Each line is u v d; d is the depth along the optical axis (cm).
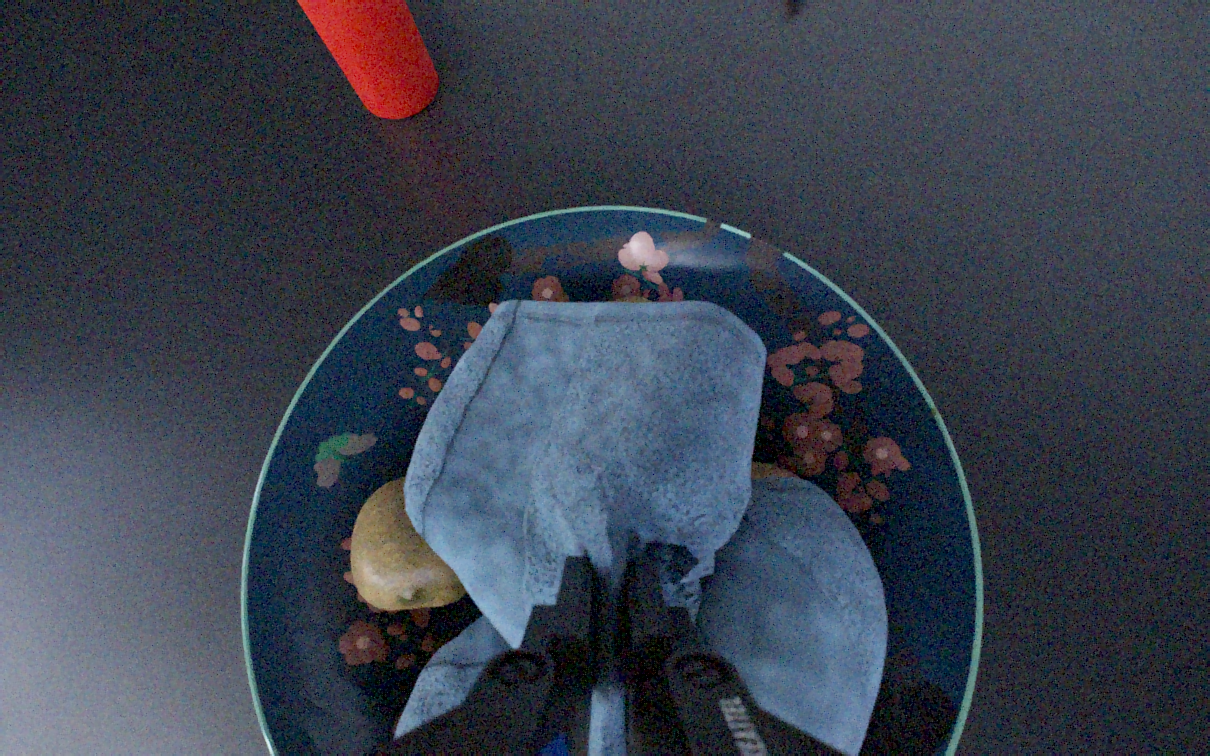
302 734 15.6
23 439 27.9
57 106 35.8
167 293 30.3
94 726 23.2
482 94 33.6
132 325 29.8
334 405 19.3
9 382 29.1
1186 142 29.0
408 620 19.3
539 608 11.2
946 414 25.1
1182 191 28.1
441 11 36.3
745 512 13.2
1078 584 22.4
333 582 18.2
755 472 18.4
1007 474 24.0
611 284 21.7
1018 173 29.1
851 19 33.6
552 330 18.0
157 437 27.4
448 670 14.2
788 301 19.5
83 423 28.0
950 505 16.3
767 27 33.8
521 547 13.7
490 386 17.0
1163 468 23.7
